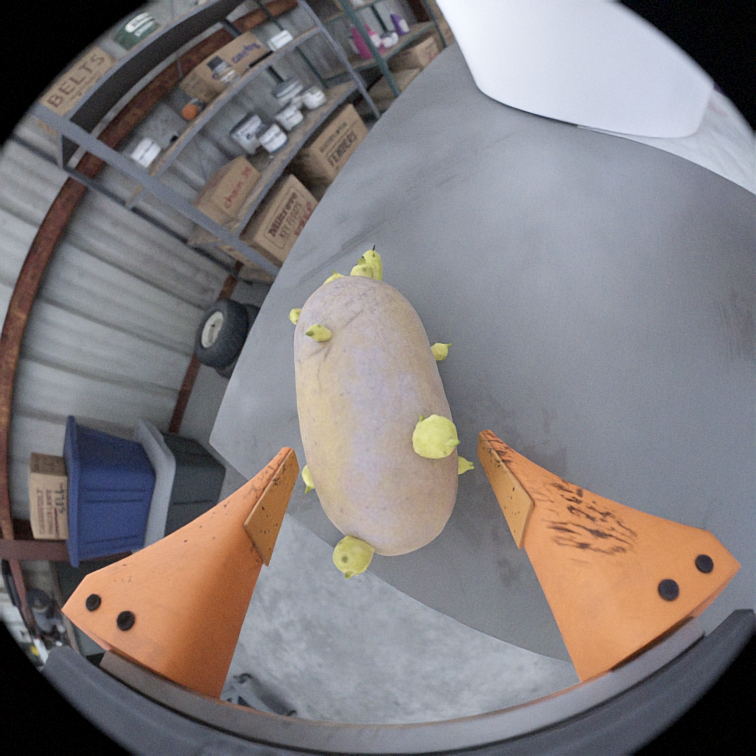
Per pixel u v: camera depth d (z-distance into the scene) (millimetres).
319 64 1335
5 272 481
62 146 321
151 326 1327
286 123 991
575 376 99
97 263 927
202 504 1220
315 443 83
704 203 74
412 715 672
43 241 546
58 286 773
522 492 61
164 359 1465
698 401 72
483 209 132
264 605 1071
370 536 76
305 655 925
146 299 1251
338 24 1169
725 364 67
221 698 742
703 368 73
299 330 100
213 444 176
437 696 676
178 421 1645
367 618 880
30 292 567
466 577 98
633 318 92
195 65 663
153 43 280
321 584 988
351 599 925
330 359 85
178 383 1591
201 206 880
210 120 1056
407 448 76
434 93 180
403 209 154
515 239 122
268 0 670
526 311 113
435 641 761
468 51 115
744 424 57
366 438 76
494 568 94
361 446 76
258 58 679
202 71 606
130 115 595
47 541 759
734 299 66
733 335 65
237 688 842
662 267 87
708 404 69
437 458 78
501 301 118
